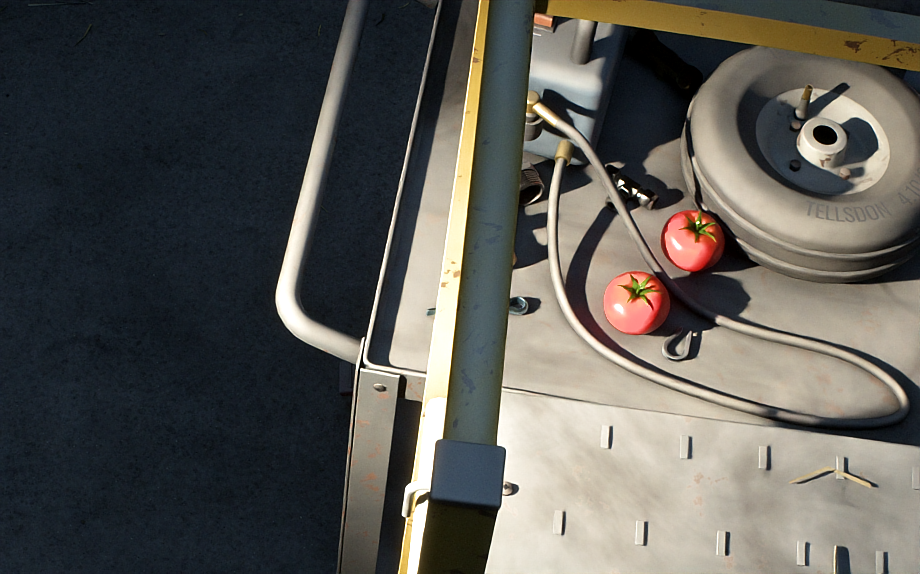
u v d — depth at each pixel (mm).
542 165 1966
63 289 2771
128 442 2658
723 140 1886
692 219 1888
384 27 3034
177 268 2797
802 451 1566
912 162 1890
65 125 2912
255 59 2990
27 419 2668
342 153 2910
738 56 1946
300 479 2645
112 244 2812
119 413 2679
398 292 1883
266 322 2761
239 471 2646
